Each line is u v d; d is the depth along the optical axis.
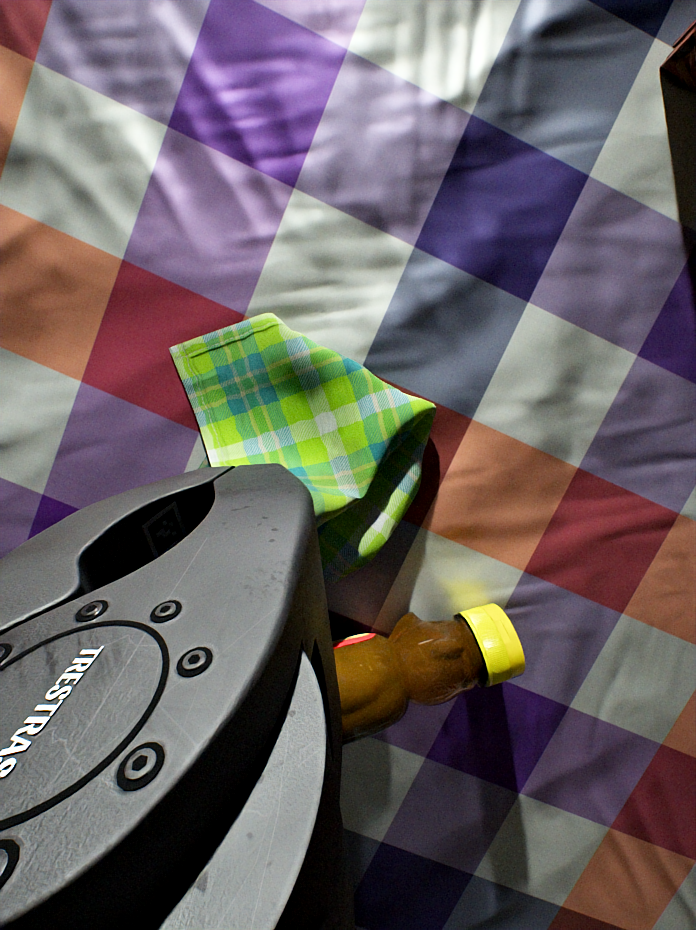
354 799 0.269
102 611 0.063
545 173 0.214
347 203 0.214
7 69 0.202
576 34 0.204
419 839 0.274
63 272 0.216
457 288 0.221
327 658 0.097
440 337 0.225
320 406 0.223
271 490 0.103
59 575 0.073
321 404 0.223
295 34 0.202
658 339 0.227
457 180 0.213
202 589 0.066
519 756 0.266
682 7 0.203
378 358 0.226
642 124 0.211
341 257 0.218
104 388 0.226
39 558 0.079
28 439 0.229
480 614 0.226
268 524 0.084
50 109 0.205
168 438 0.231
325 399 0.222
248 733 0.050
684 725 0.265
